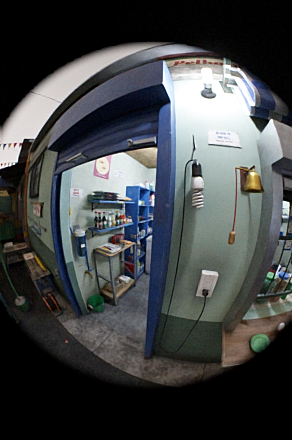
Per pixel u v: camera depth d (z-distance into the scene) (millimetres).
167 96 307
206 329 426
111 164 1553
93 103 371
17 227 2400
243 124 303
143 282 2043
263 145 246
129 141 384
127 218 1830
